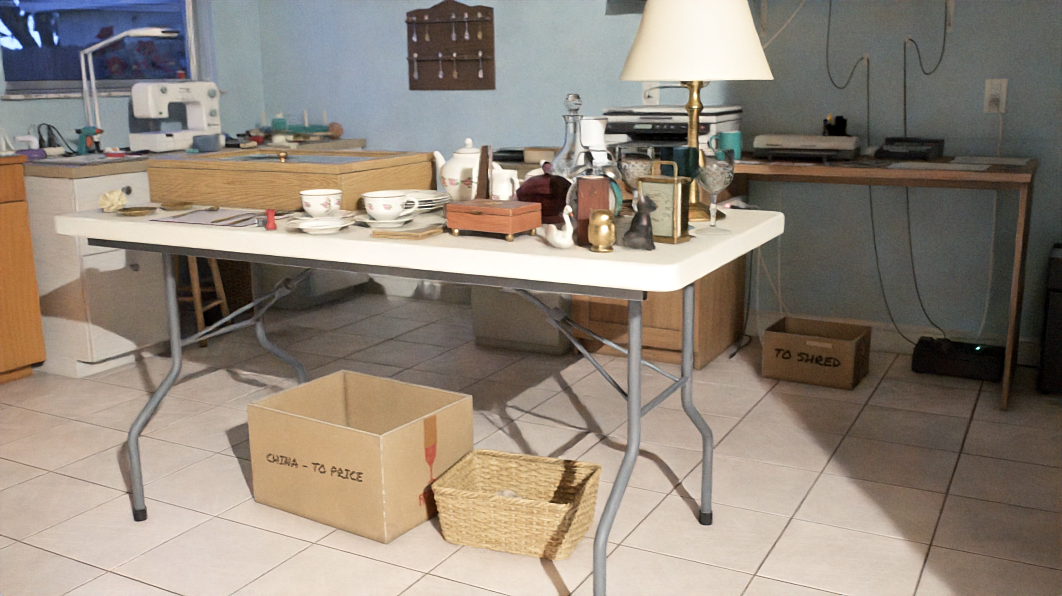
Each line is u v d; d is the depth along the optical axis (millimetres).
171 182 2441
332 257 1887
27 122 3905
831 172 3167
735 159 3451
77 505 2485
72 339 3529
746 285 3998
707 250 1702
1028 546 2197
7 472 2702
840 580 2064
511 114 4361
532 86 4285
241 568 2153
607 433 2938
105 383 3494
